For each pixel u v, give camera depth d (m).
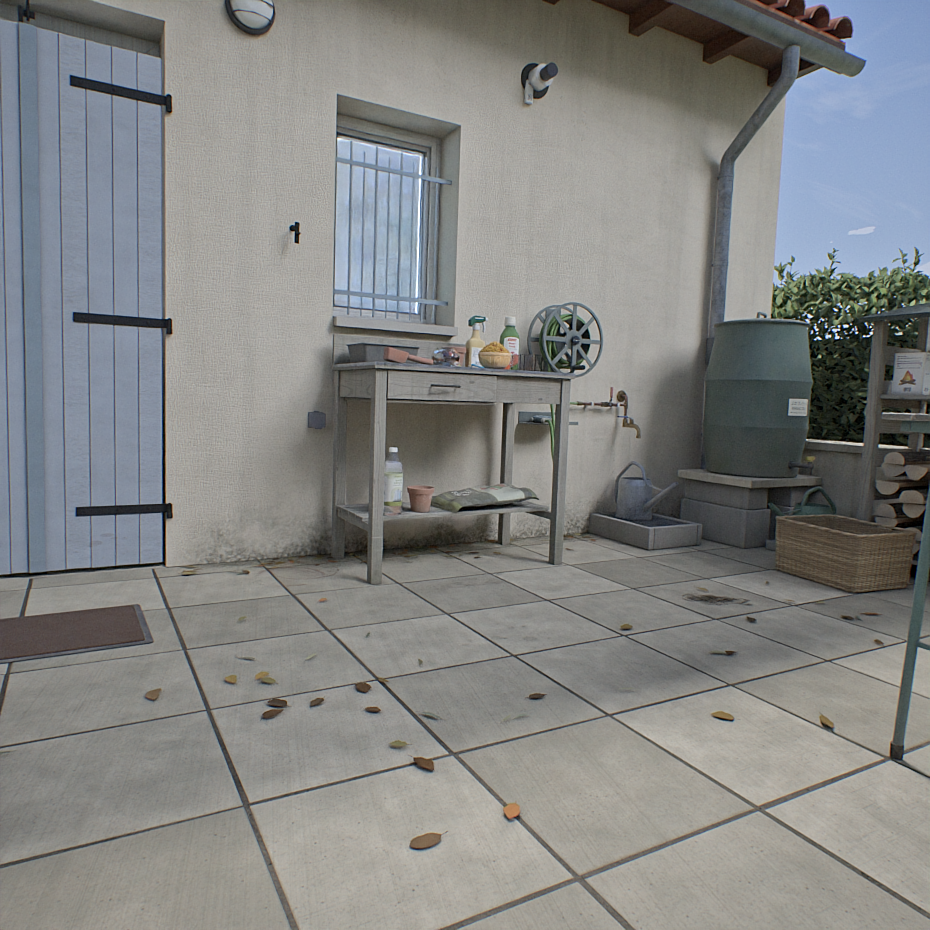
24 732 1.437
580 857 1.105
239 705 1.593
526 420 3.568
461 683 1.761
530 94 3.381
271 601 2.388
